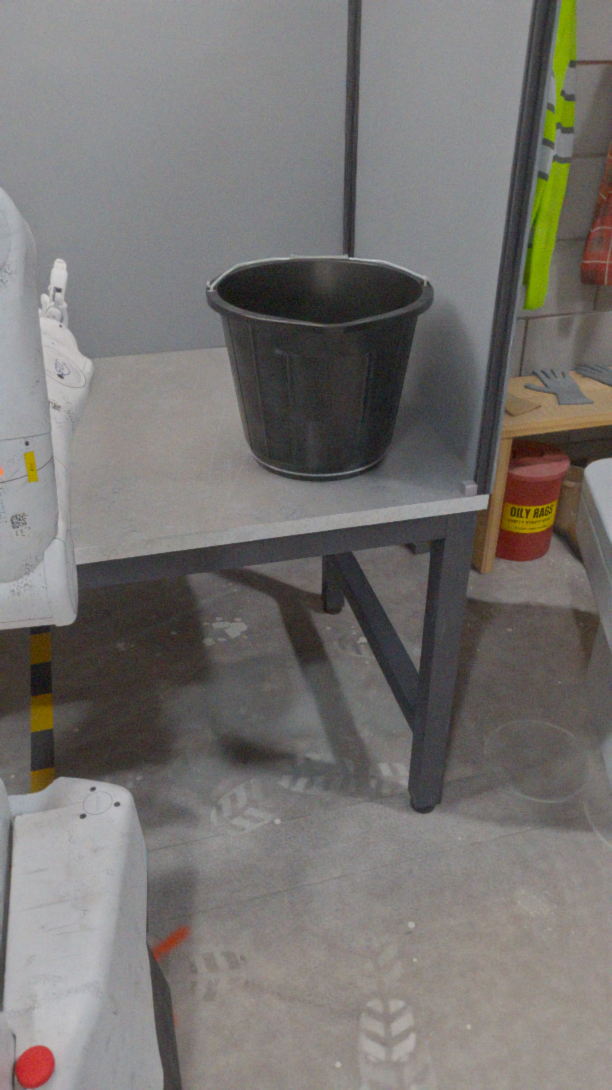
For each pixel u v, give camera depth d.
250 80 1.523
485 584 2.288
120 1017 0.998
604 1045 1.275
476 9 1.084
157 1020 1.148
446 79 1.197
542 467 2.258
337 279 1.357
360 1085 1.227
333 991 1.344
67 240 1.589
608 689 1.755
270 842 1.583
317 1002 1.329
